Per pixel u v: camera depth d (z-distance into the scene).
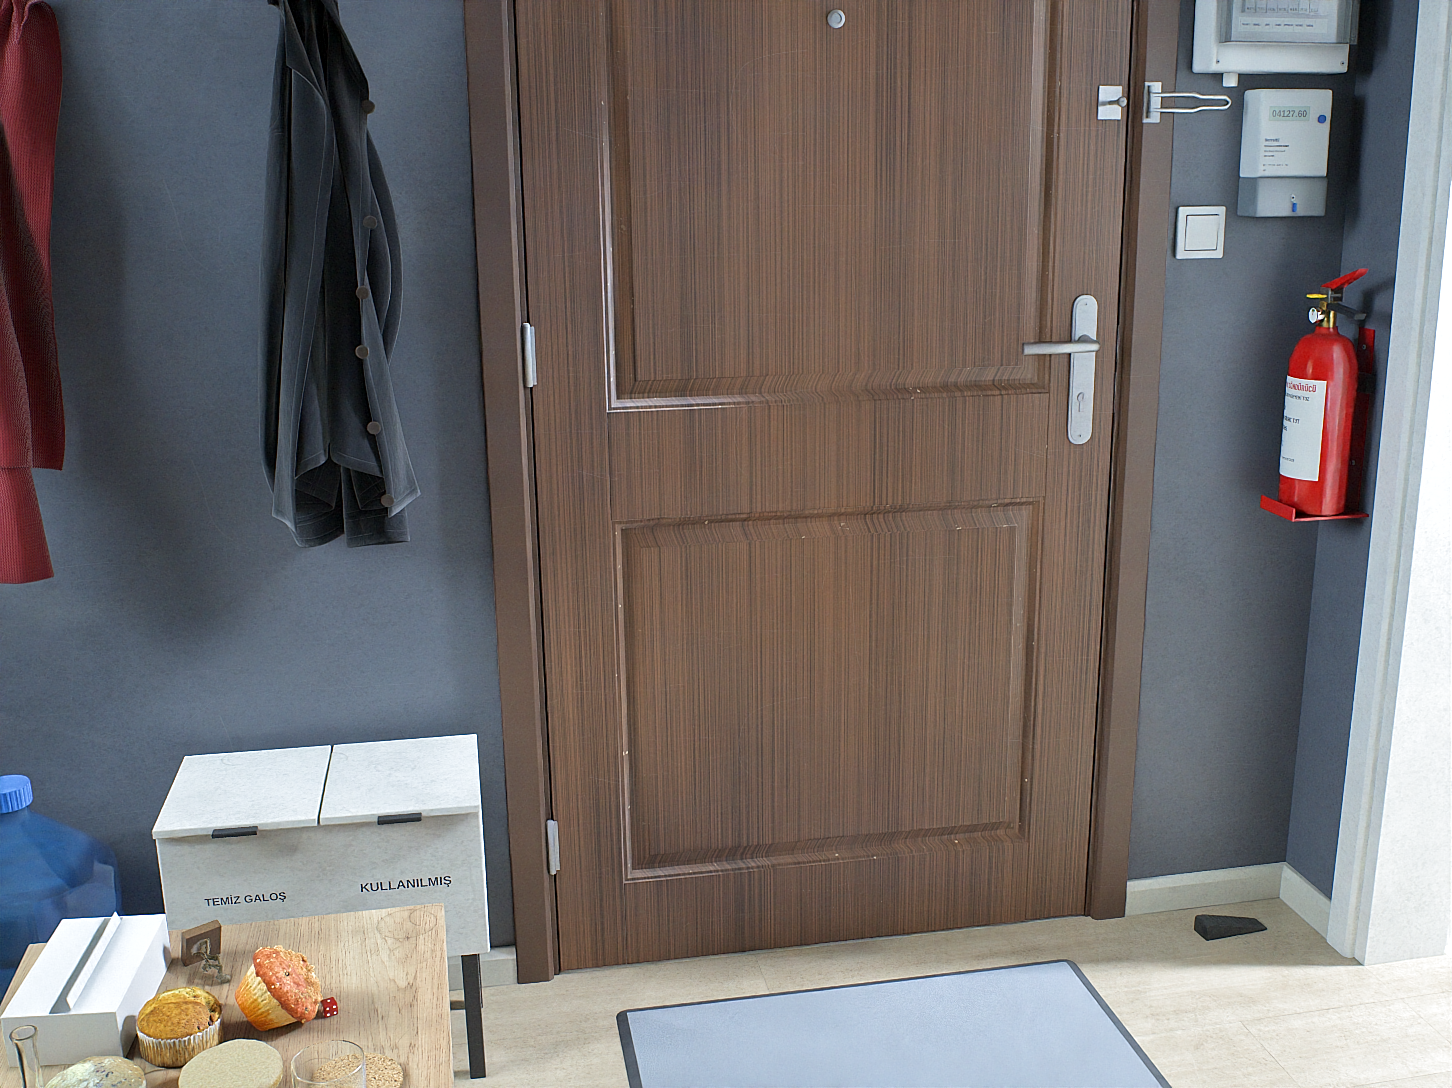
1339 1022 2.266
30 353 2.033
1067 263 2.291
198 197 2.037
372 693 2.263
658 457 2.251
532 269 2.146
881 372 2.287
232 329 2.091
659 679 2.345
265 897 2.015
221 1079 1.431
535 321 2.166
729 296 2.211
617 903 2.429
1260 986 2.372
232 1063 1.451
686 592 2.316
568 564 2.268
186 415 2.109
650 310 2.195
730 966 2.464
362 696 2.262
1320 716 2.516
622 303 2.192
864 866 2.496
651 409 2.232
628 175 2.142
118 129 1.996
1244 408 2.409
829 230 2.213
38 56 1.933
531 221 2.129
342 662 2.242
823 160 2.185
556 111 2.096
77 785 2.215
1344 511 2.362
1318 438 2.296
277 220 1.902
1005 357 2.314
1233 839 2.620
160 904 2.287
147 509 2.132
